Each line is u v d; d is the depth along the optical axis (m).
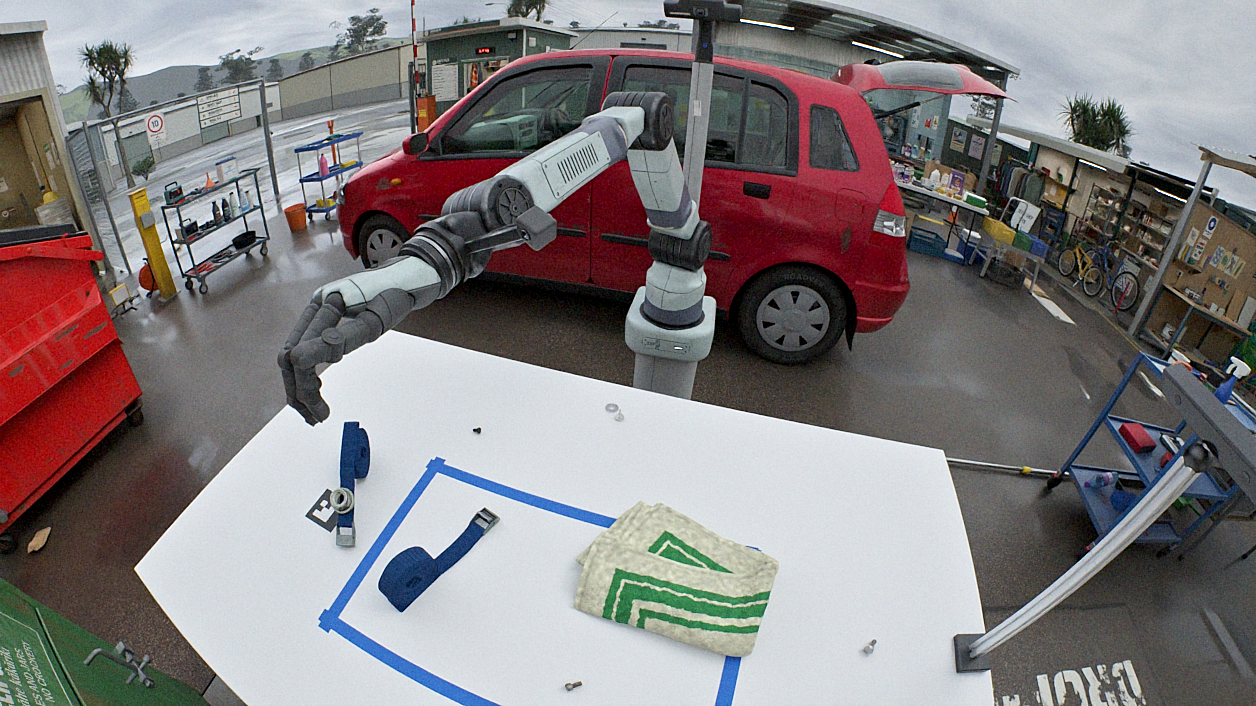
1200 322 2.715
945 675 0.371
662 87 2.922
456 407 0.781
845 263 1.888
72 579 0.699
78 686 0.221
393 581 0.431
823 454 0.727
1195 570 0.848
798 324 2.132
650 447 0.733
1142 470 0.917
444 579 0.504
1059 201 7.450
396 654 0.403
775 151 2.951
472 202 0.381
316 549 0.499
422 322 2.478
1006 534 1.336
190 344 2.119
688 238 0.931
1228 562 0.793
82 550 0.809
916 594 0.485
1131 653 0.703
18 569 0.590
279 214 4.520
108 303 2.560
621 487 0.661
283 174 7.049
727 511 0.629
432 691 0.374
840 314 2.054
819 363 2.349
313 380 0.249
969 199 3.740
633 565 0.517
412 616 0.451
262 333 2.287
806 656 0.432
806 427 0.784
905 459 0.713
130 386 1.360
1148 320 3.136
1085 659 0.769
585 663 0.431
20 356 0.697
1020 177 5.390
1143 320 3.175
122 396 1.308
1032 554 1.223
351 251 2.640
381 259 2.570
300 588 0.441
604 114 0.572
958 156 8.384
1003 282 3.886
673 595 0.478
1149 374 2.510
